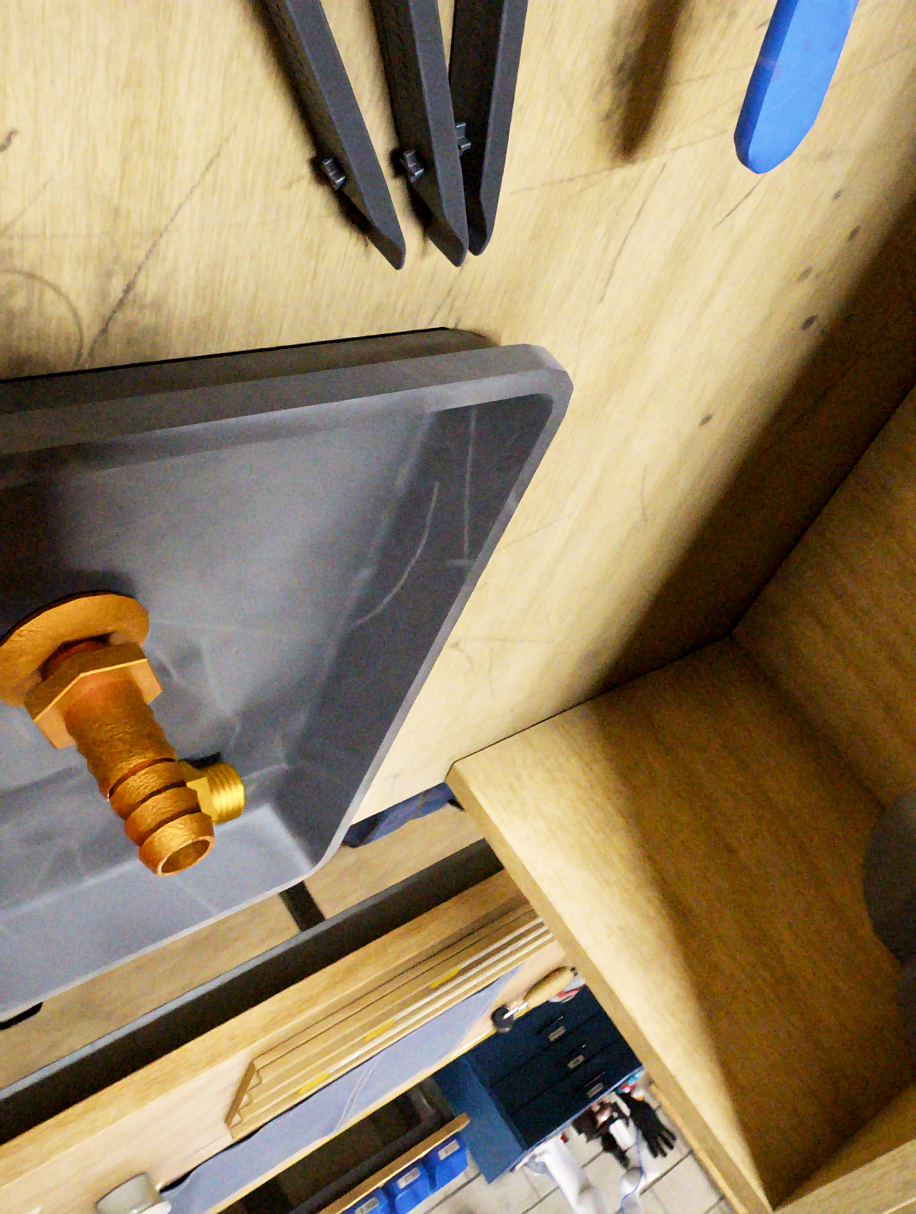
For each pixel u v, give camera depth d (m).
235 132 0.224
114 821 0.406
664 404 0.420
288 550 0.341
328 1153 4.601
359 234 0.265
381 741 0.409
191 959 3.386
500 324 0.323
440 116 0.230
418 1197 4.430
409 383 0.263
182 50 0.205
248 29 0.209
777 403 0.480
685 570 0.569
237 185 0.234
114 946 0.419
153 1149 1.291
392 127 0.247
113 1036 1.217
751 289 0.393
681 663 0.674
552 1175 4.802
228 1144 1.525
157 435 0.223
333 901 3.778
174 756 0.294
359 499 0.343
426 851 3.974
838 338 0.467
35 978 0.401
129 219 0.225
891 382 0.541
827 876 0.603
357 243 0.267
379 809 0.569
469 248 0.271
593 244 0.321
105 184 0.216
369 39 0.226
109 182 0.216
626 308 0.356
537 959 1.882
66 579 0.291
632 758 0.616
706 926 0.561
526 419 0.311
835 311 0.446
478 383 0.275
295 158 0.238
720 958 0.552
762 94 0.238
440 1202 4.609
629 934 0.545
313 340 0.283
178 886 0.441
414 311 0.297
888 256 0.437
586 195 0.303
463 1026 1.949
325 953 1.345
